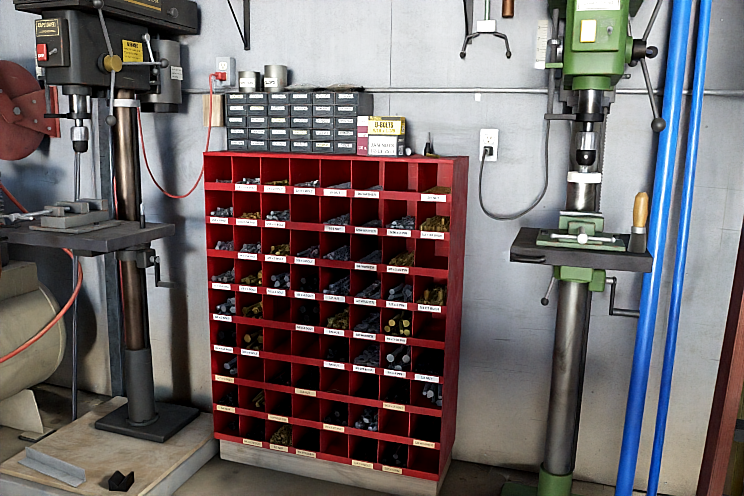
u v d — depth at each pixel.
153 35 2.346
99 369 2.804
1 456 2.286
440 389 2.090
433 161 1.838
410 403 2.016
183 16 2.203
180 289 2.579
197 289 2.552
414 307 1.944
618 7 1.317
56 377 2.900
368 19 2.126
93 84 1.892
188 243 2.524
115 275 2.594
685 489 2.082
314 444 2.202
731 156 1.856
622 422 2.108
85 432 2.304
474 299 2.193
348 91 2.067
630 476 1.844
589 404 2.133
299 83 2.247
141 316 2.253
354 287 2.043
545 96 1.993
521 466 2.253
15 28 2.604
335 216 2.122
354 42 2.156
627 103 1.921
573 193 1.690
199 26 2.330
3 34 2.630
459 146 2.110
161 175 2.505
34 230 1.895
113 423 2.317
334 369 2.231
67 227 1.862
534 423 2.207
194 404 2.669
